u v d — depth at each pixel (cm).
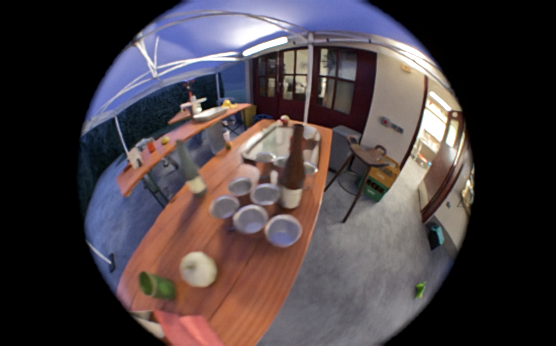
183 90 457.2
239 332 10.7
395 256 70.2
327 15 34.7
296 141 23.9
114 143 222.8
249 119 299.4
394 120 93.5
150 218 101.3
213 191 43.4
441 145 62.7
